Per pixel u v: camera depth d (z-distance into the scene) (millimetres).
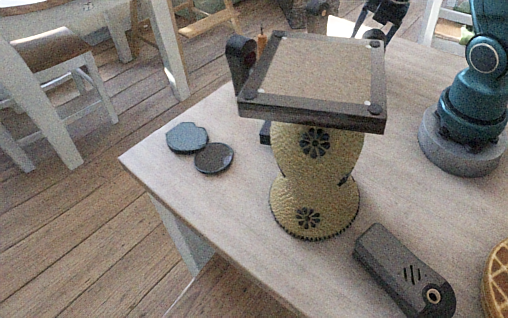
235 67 625
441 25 1635
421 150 585
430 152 559
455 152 523
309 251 434
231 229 454
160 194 493
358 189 515
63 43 1379
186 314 601
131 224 1195
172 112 1706
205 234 446
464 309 377
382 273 381
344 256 430
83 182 1327
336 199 434
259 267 414
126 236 1155
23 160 1329
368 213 483
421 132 583
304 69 351
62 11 1124
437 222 473
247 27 2488
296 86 326
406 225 469
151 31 2387
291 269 414
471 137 509
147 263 1083
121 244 1130
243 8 2757
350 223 462
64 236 1149
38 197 1271
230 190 505
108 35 2276
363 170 545
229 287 646
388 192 513
